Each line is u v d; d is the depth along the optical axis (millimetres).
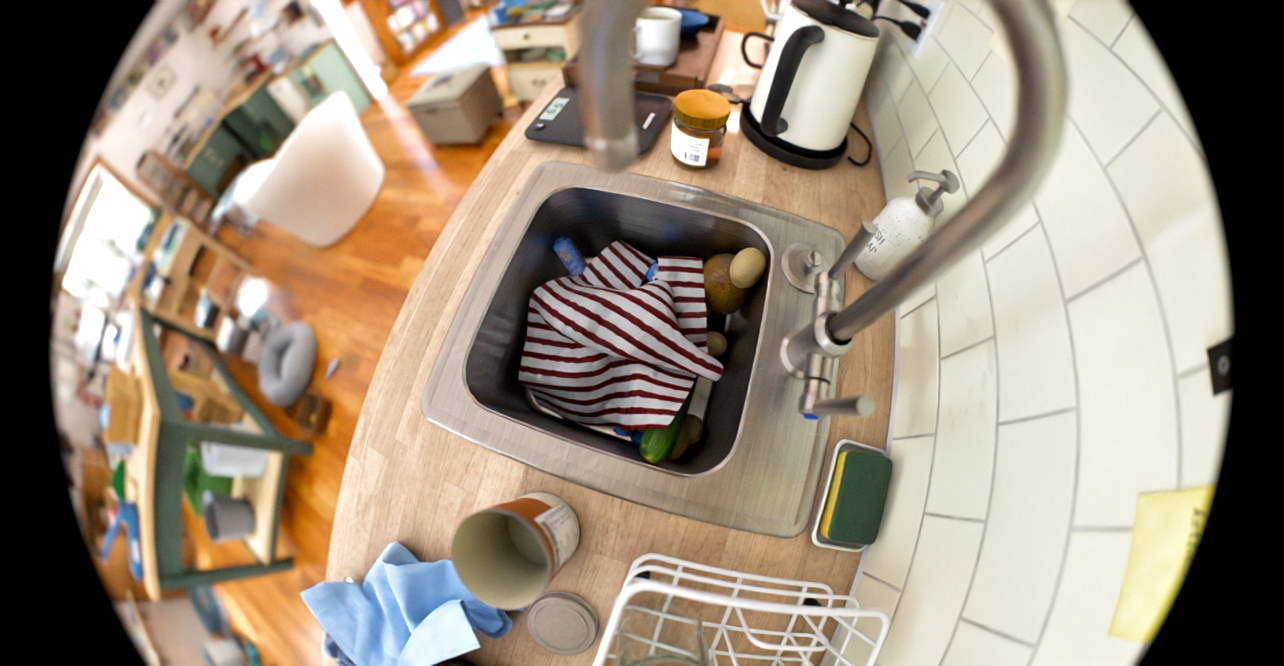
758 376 334
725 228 415
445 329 360
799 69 307
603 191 417
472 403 330
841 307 354
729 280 417
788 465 305
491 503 300
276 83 1332
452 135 1566
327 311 1384
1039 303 141
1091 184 80
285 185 979
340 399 1233
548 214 435
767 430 317
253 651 616
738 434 319
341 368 1281
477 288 371
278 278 1488
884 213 303
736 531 289
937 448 229
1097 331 85
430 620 197
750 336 384
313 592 188
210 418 886
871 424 316
